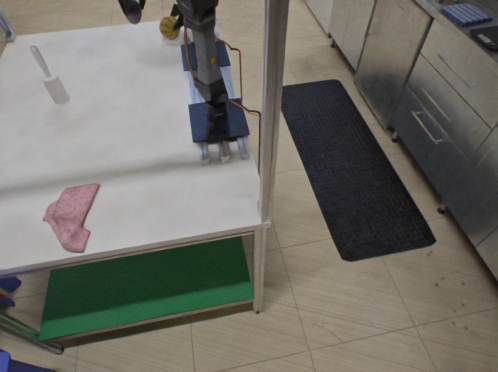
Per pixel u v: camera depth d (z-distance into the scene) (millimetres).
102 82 1337
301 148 2244
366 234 1844
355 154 2207
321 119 2418
